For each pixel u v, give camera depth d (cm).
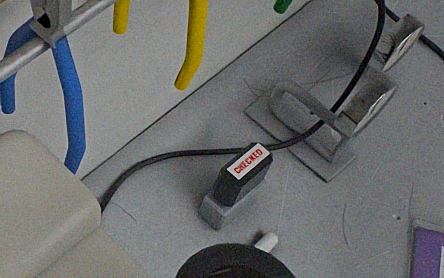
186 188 73.0
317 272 69.7
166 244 70.5
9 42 40.9
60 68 38.4
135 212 71.8
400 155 75.2
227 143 75.3
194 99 77.4
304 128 75.0
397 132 76.4
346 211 72.5
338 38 81.1
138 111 71.6
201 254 25.4
